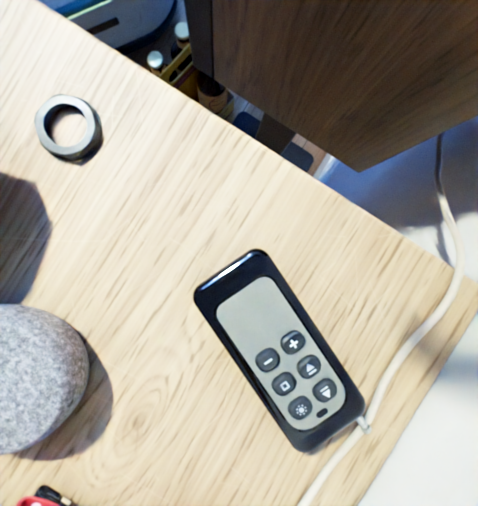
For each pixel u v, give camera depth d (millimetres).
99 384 182
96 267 180
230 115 955
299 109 315
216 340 184
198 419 185
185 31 669
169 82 697
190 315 183
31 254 178
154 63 669
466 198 273
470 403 172
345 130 303
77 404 170
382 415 190
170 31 941
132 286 181
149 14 791
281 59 259
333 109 282
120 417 183
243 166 182
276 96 317
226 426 186
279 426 170
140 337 182
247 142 181
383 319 188
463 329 190
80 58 176
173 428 185
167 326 183
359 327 188
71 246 179
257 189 182
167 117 179
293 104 313
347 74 232
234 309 167
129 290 181
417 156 411
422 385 190
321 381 169
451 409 180
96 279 180
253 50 270
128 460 184
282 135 552
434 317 182
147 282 182
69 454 183
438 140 296
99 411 183
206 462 186
